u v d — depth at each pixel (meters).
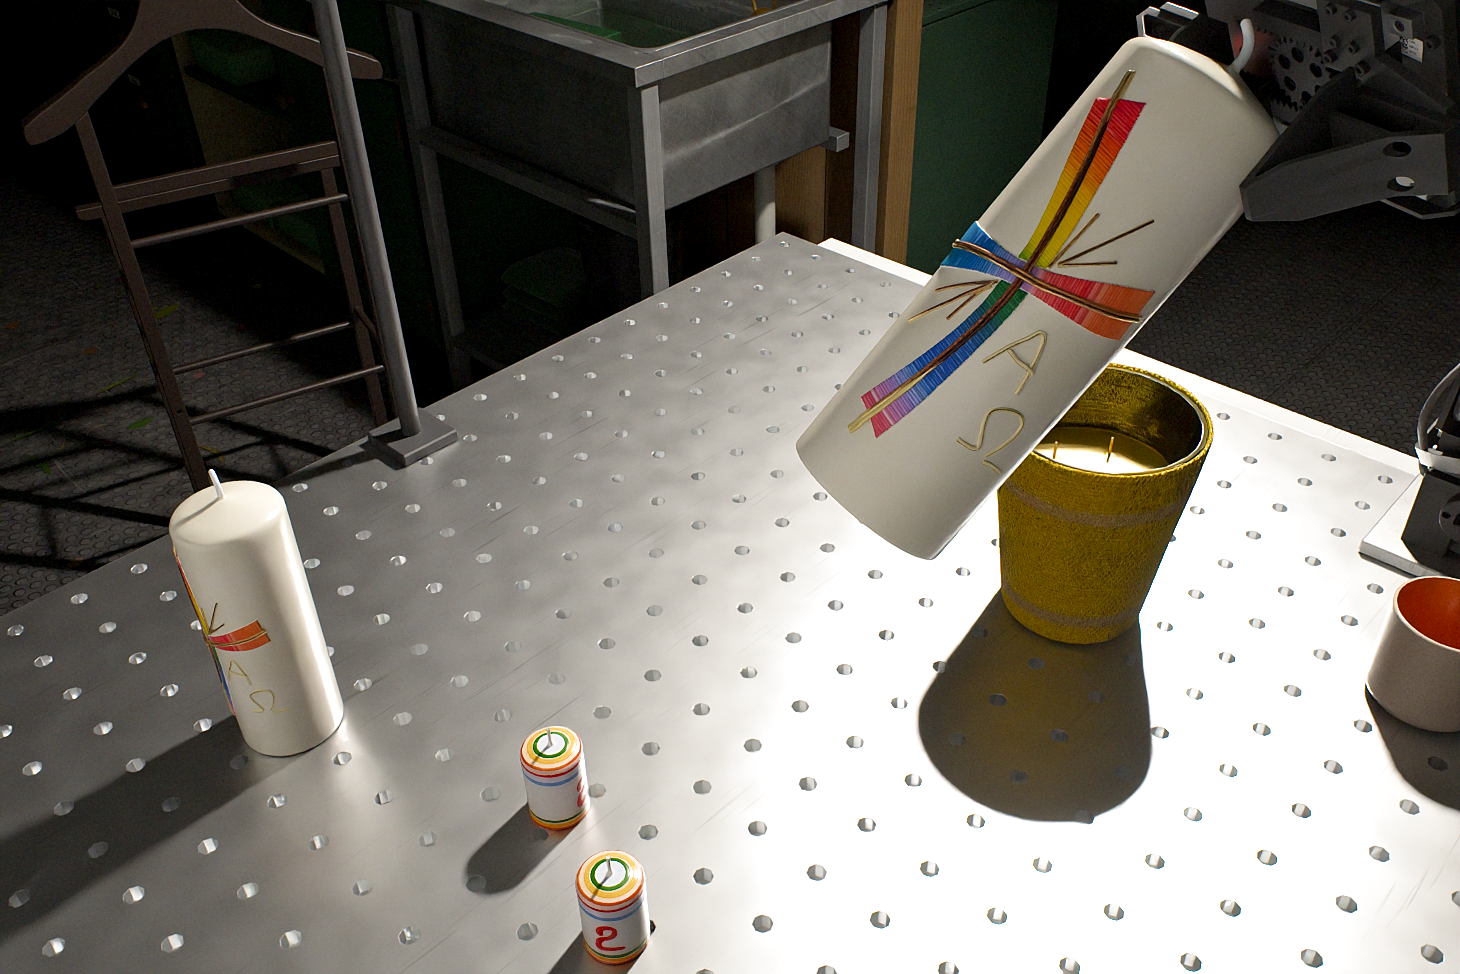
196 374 2.886
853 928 0.764
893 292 1.408
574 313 2.662
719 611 0.992
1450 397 0.926
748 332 1.343
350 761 0.876
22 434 2.703
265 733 0.866
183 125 3.206
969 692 0.918
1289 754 0.866
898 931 0.761
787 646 0.960
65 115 1.761
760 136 2.179
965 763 0.865
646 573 1.031
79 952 0.759
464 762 0.873
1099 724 0.891
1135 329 0.447
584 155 2.139
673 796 0.847
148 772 0.871
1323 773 0.853
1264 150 0.419
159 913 0.780
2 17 3.828
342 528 1.085
